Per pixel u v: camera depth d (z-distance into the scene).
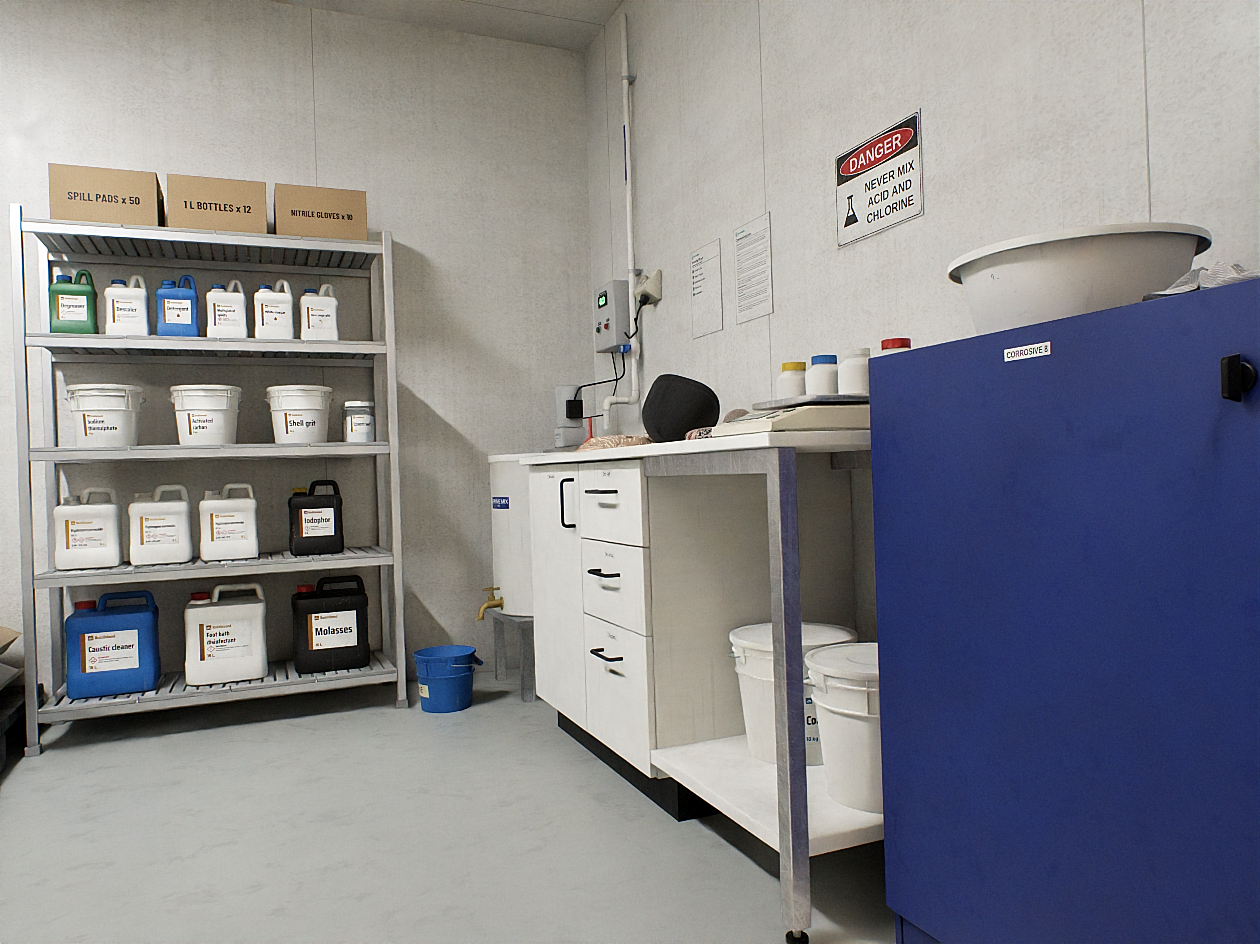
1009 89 1.765
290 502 3.162
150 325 3.268
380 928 1.621
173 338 2.919
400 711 3.137
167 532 3.008
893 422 1.420
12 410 3.099
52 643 3.107
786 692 1.502
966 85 1.869
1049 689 1.155
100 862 1.949
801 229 2.441
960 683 1.302
